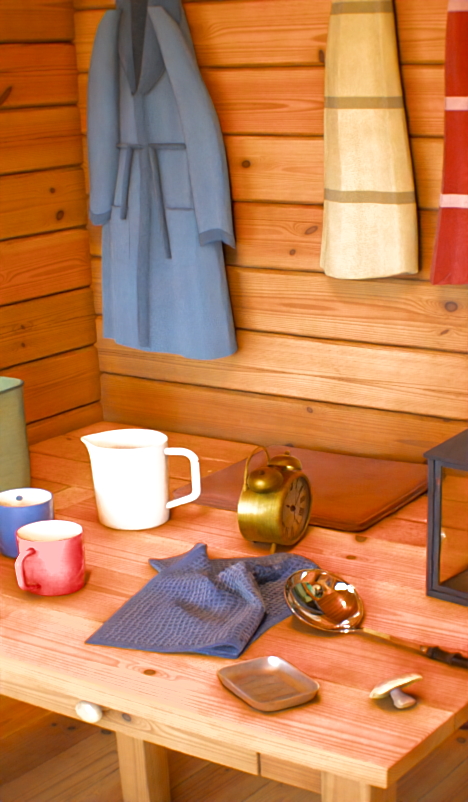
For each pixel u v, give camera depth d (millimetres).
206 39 2631
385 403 2685
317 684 1340
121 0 2600
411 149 2465
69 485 2647
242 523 1732
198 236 2690
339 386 2734
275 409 2844
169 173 2679
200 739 1409
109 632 1514
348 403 2737
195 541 1805
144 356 2999
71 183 2895
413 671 1399
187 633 1496
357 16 2341
